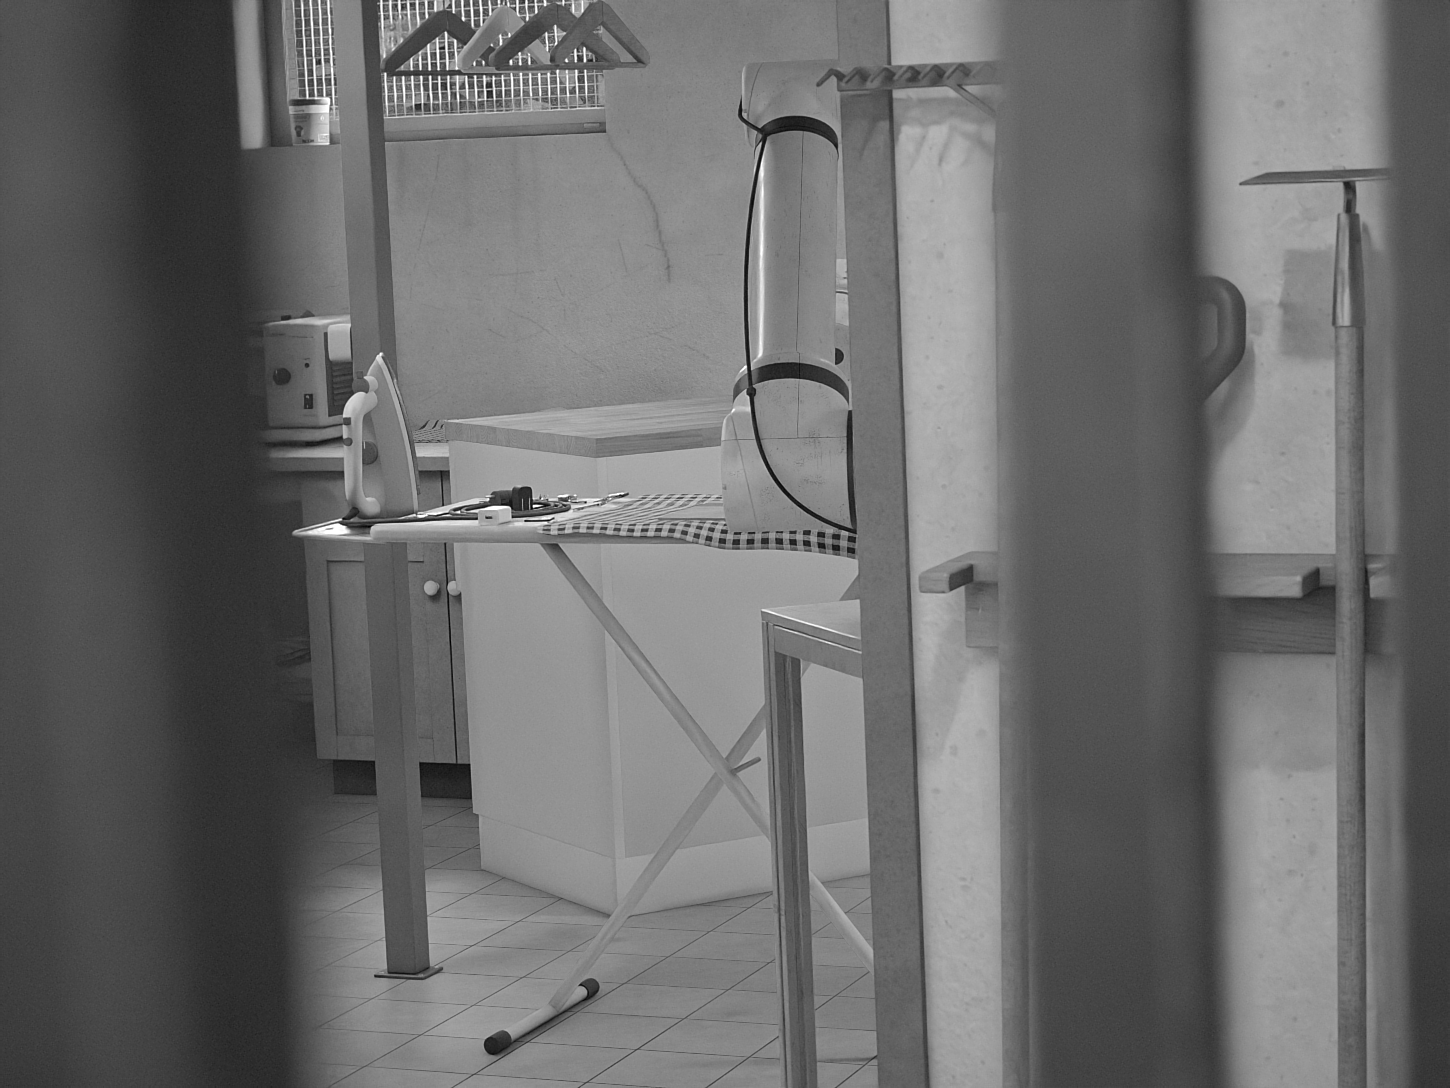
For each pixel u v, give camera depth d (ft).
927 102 10.596
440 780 25.949
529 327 27.401
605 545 21.485
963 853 10.868
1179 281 0.677
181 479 0.333
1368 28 10.058
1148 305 0.676
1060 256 0.681
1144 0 0.668
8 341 0.324
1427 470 1.043
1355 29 10.073
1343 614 9.954
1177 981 0.691
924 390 10.720
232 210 0.341
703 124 26.616
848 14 10.622
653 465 21.615
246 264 0.344
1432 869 1.058
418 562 25.589
